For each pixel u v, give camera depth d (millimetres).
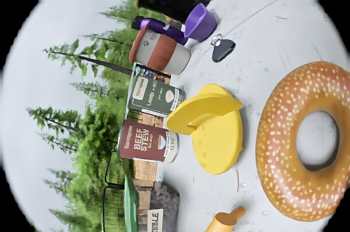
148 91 183
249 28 94
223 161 79
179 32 298
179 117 96
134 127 172
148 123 4163
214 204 93
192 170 147
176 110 88
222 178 99
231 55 127
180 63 255
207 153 98
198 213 106
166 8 265
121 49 14161
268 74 75
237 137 76
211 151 95
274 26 57
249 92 96
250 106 92
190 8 258
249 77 97
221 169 79
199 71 199
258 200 55
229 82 125
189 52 255
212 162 89
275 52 65
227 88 126
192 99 75
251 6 80
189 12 276
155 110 206
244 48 105
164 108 207
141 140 167
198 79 196
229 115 86
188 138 180
